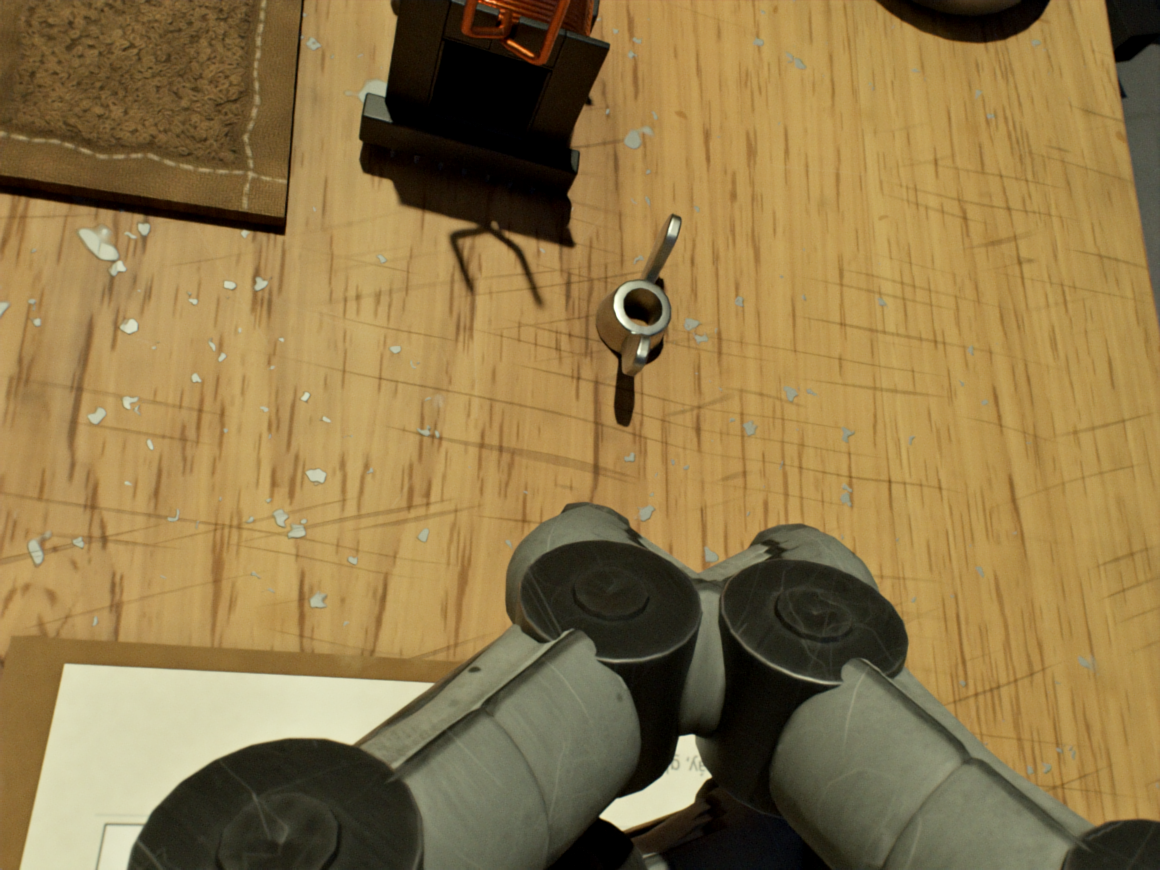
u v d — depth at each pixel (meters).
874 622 0.090
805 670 0.084
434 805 0.070
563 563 0.093
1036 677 0.224
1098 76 0.285
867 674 0.084
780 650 0.086
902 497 0.229
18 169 0.191
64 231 0.195
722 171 0.242
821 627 0.088
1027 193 0.266
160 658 0.175
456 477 0.202
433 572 0.195
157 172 0.198
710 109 0.246
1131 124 1.379
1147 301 0.266
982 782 0.076
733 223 0.238
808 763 0.082
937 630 0.221
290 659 0.181
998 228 0.260
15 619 0.174
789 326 0.234
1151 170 1.364
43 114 0.196
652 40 0.247
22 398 0.184
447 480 0.201
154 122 0.201
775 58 0.256
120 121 0.200
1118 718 0.227
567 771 0.078
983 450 0.238
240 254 0.203
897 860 0.076
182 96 0.205
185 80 0.206
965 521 0.231
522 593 0.089
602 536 0.097
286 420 0.196
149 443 0.188
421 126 0.207
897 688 0.083
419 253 0.214
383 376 0.204
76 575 0.178
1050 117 0.276
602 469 0.211
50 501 0.181
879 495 0.227
